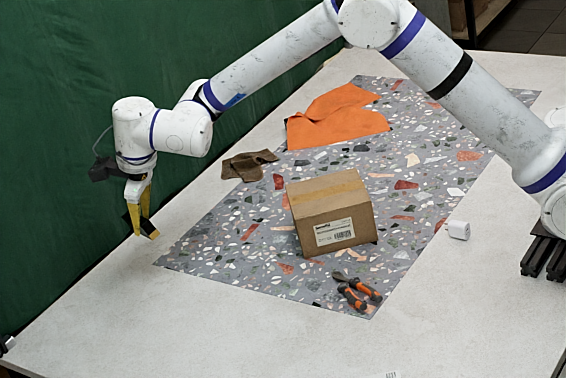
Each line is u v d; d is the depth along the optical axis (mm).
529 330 1966
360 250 2348
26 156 2312
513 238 2257
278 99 3185
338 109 3030
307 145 2874
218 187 2781
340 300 2191
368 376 1896
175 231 2618
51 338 2304
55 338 2300
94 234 2546
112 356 2192
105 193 2555
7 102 2236
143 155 2159
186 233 2592
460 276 2176
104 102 2501
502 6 5195
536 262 2096
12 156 2268
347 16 1770
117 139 2145
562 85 2878
